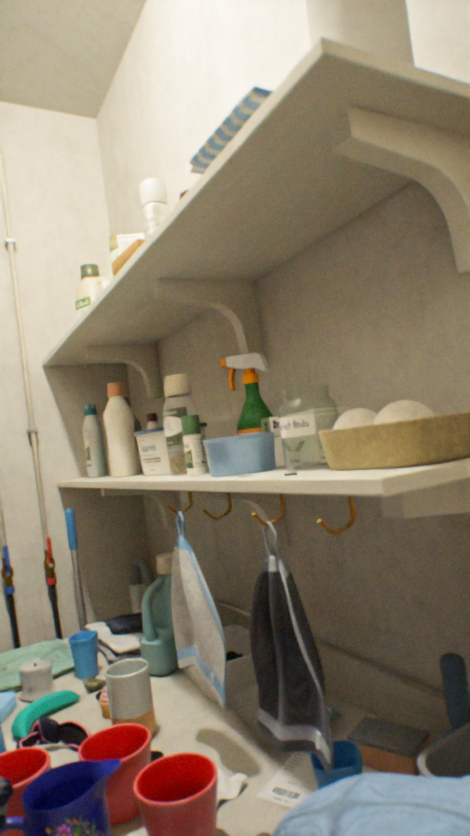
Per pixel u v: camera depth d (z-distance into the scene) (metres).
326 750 0.593
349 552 1.007
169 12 1.421
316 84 0.547
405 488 0.506
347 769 0.662
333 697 1.048
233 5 1.158
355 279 0.921
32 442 1.788
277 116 0.592
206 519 1.535
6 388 1.799
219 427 1.409
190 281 1.118
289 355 1.109
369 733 0.839
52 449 1.853
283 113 0.588
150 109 1.588
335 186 0.779
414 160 0.635
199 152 0.792
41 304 1.877
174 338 1.601
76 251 1.951
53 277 1.904
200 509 1.563
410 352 0.833
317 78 0.538
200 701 1.101
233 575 1.425
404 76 0.555
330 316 0.987
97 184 2.011
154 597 1.313
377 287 0.879
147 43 1.560
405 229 0.817
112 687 0.960
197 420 0.983
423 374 0.816
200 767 0.732
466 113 0.634
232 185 0.737
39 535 1.809
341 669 1.030
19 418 1.811
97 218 2.000
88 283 1.661
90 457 1.698
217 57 1.235
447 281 0.762
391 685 0.915
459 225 0.686
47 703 1.116
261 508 1.154
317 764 0.717
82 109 1.964
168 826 0.646
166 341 1.656
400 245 0.829
